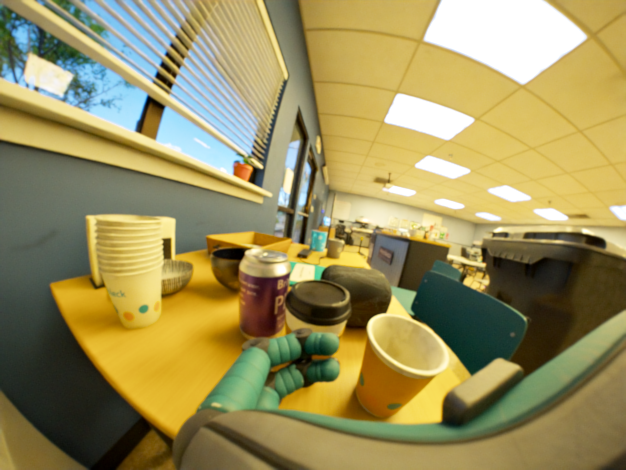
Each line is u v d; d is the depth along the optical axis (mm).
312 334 66
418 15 476
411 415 88
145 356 89
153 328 123
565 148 741
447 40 567
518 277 553
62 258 117
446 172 2751
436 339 100
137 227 104
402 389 75
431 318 477
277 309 157
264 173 958
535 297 421
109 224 82
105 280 86
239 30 360
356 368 145
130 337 97
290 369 56
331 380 53
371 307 198
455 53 634
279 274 151
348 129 2258
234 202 715
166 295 188
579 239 255
